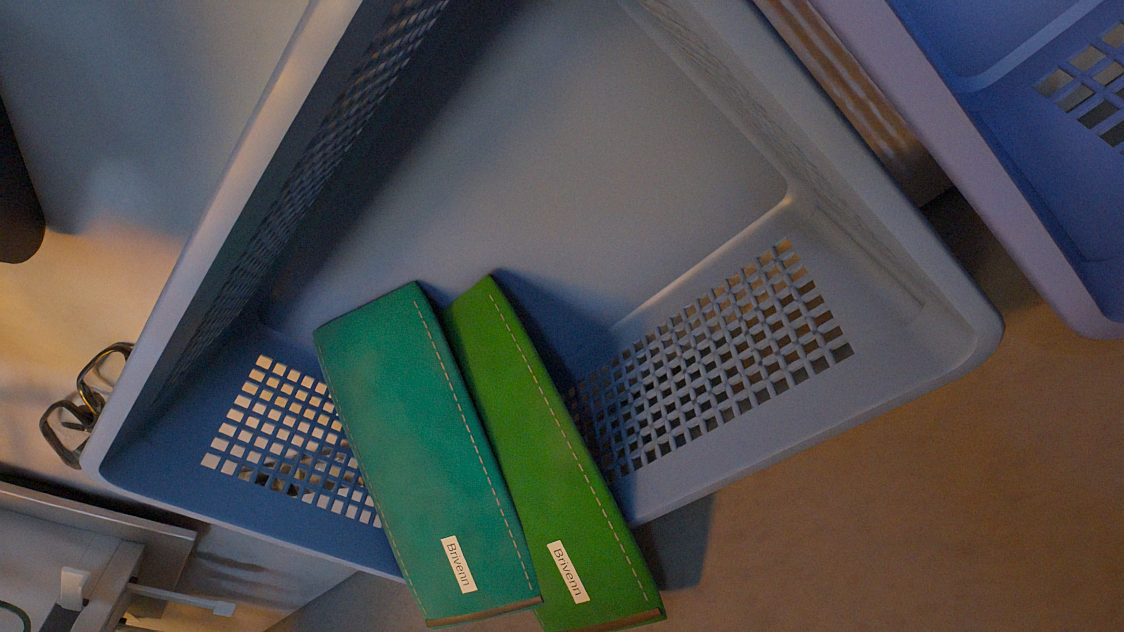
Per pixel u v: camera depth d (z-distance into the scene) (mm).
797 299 224
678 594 253
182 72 212
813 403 203
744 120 217
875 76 105
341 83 131
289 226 222
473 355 275
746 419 221
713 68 160
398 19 135
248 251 179
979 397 195
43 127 228
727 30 106
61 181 245
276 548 512
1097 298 148
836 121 118
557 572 262
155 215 258
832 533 213
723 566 242
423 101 216
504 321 263
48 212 257
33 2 194
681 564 260
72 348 323
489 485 272
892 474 206
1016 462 177
